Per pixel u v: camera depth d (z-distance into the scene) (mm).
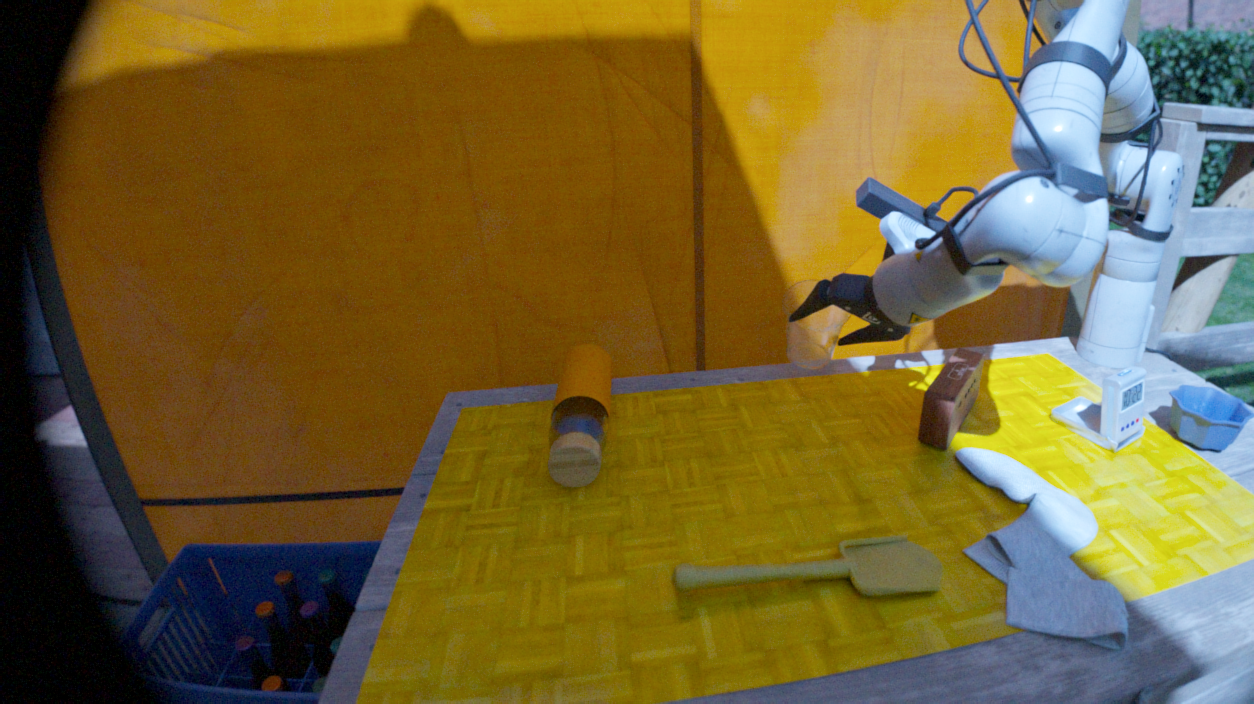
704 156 931
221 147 799
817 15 888
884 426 747
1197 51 3334
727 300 1023
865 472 661
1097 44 472
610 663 441
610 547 558
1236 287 2797
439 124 850
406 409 997
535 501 619
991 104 987
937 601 491
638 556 547
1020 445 701
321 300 908
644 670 436
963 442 711
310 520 1039
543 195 910
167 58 744
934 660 439
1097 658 426
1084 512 579
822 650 450
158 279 846
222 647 894
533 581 518
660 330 1020
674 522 590
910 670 432
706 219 966
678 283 996
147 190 798
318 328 922
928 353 943
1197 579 487
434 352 969
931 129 984
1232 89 3111
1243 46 3028
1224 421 635
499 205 905
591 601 498
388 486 1044
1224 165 3274
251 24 752
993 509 597
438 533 571
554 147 889
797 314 730
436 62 821
